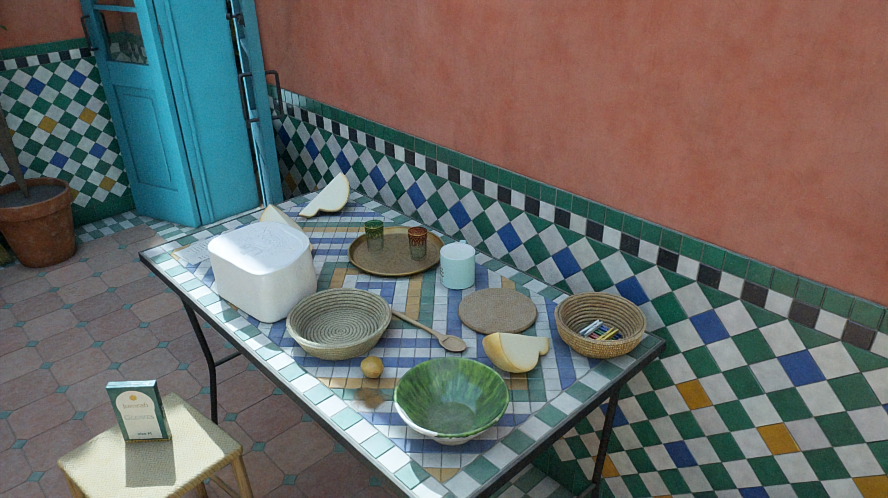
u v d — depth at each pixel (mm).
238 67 3765
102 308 3002
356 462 2189
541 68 1579
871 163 1131
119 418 1643
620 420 1792
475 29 1690
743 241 1354
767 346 1390
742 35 1213
